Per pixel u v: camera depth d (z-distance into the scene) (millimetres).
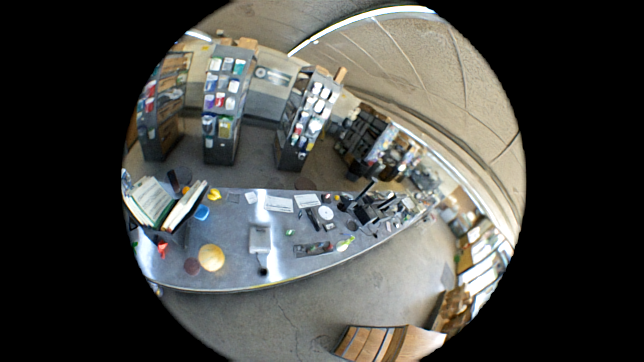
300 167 3045
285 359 471
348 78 2911
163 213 347
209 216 624
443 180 7065
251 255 610
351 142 5064
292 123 2177
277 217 891
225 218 681
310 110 2118
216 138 1718
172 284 219
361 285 1620
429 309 1413
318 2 374
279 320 883
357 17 419
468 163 1876
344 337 869
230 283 437
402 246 2749
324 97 1918
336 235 1010
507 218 840
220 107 1421
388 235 1298
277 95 3479
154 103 617
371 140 4239
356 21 499
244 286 464
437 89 850
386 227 1393
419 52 534
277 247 726
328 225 1032
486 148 793
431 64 569
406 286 1832
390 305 1431
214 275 418
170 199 446
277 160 2912
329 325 1006
